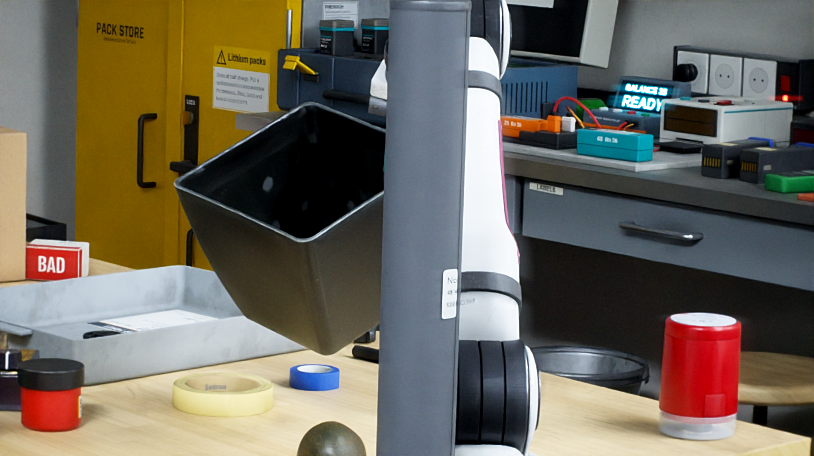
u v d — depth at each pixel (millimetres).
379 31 4983
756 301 4783
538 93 4672
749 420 4820
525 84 4644
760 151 4018
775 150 4039
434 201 1494
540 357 4762
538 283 5256
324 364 2637
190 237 5215
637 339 5042
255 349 2645
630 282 5045
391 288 1510
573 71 4730
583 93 5080
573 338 5187
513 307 1639
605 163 4175
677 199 3986
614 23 4793
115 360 2496
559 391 2536
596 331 5132
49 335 2486
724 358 2315
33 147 5769
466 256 1640
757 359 4265
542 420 2398
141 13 5366
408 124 1488
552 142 4322
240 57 5100
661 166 4164
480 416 1601
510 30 1765
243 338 2627
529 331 5289
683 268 4927
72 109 5832
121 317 2848
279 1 4985
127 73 5425
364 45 5006
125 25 5417
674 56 4824
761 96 4659
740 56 4693
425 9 1474
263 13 5029
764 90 4652
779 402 4015
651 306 5004
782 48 4679
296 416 2382
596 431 2357
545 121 4381
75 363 2300
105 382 2496
